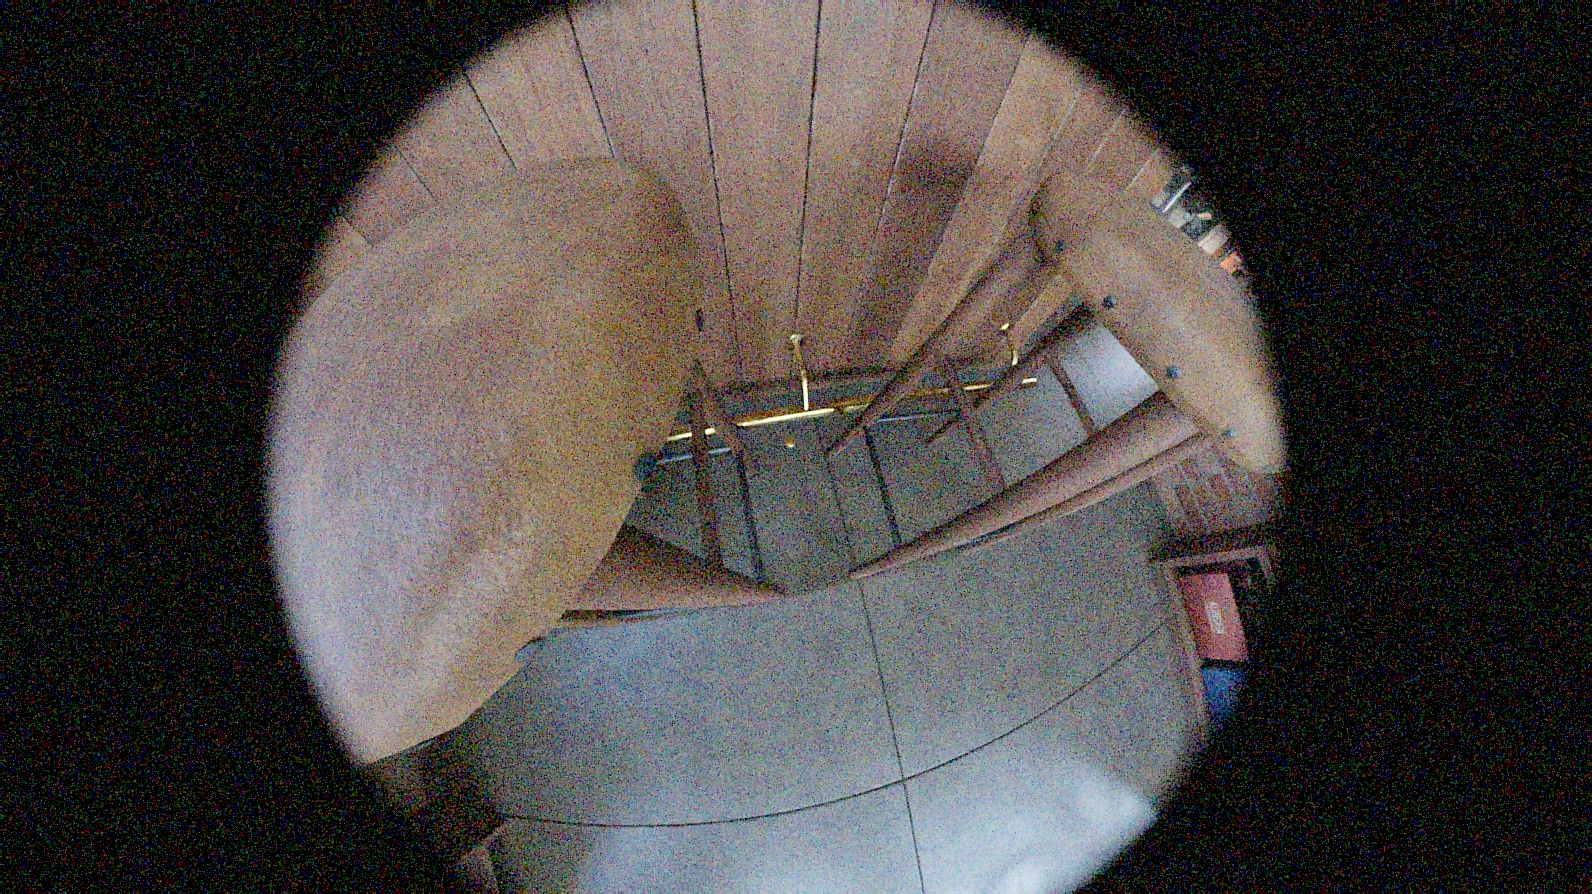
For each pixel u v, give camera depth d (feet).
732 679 2.062
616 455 0.199
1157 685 1.792
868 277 1.581
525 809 1.506
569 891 1.237
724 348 1.943
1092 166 0.853
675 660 2.103
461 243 0.212
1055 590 2.268
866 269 1.529
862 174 1.013
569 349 0.164
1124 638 2.031
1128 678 1.872
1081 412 1.070
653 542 0.418
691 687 2.030
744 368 2.189
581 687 1.978
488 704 1.832
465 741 1.665
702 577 0.566
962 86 0.650
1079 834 1.335
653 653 2.117
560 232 0.209
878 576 2.364
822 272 1.508
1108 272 0.355
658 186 0.272
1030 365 1.314
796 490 2.640
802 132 0.833
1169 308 0.284
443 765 1.534
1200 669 1.579
